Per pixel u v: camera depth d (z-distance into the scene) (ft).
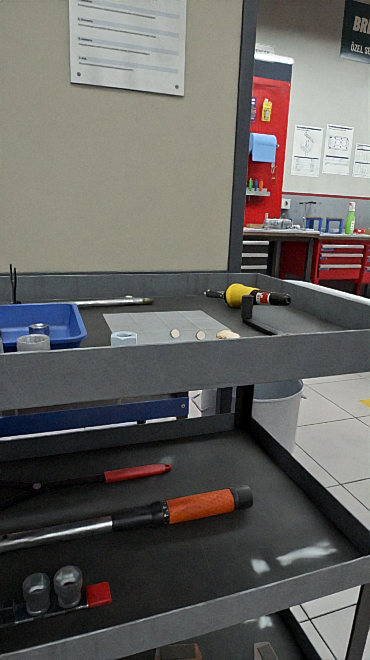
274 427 4.112
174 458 2.789
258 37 10.718
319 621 3.361
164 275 2.689
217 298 2.716
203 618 1.588
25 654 1.369
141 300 2.431
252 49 2.612
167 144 2.627
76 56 2.327
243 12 2.538
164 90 2.524
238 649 2.585
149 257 2.788
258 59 10.863
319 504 2.345
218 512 2.198
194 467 2.695
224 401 3.267
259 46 10.779
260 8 10.534
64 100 2.378
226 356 1.301
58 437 2.758
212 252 2.921
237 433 3.142
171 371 1.254
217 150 2.738
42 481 2.496
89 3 2.275
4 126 2.319
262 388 5.063
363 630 1.980
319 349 1.410
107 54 2.373
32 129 2.367
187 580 1.842
